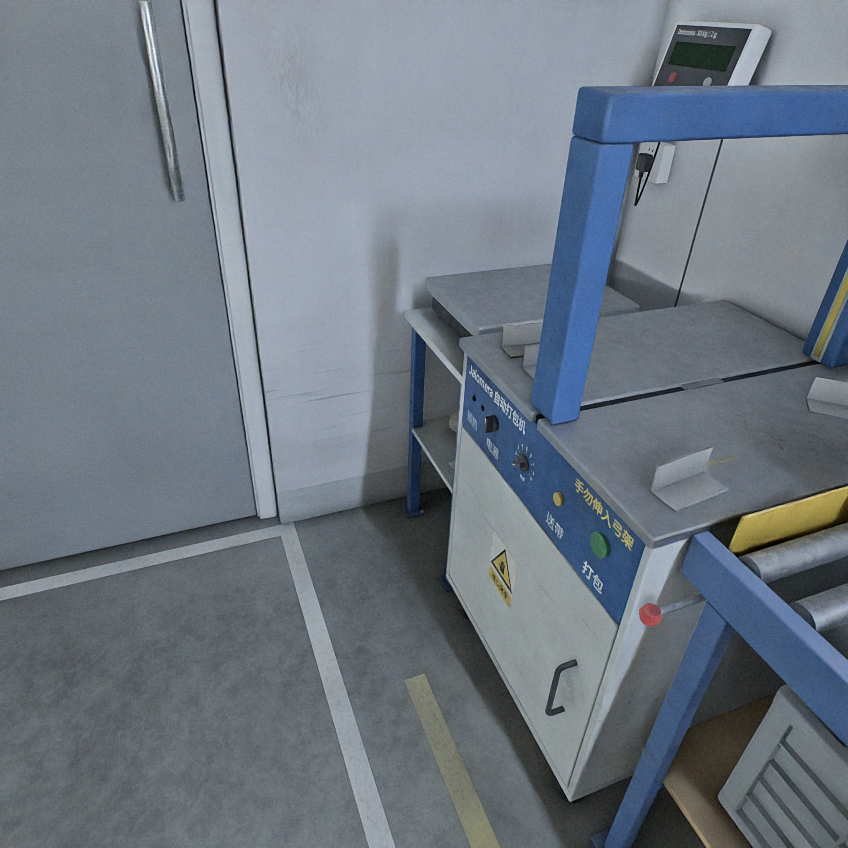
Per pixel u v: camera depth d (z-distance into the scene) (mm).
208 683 1405
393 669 1450
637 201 1547
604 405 1028
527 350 1091
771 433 964
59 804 1186
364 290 1540
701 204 1449
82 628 1516
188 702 1366
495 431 1138
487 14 1309
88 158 1237
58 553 1684
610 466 881
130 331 1443
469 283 1472
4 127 1164
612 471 872
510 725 1346
